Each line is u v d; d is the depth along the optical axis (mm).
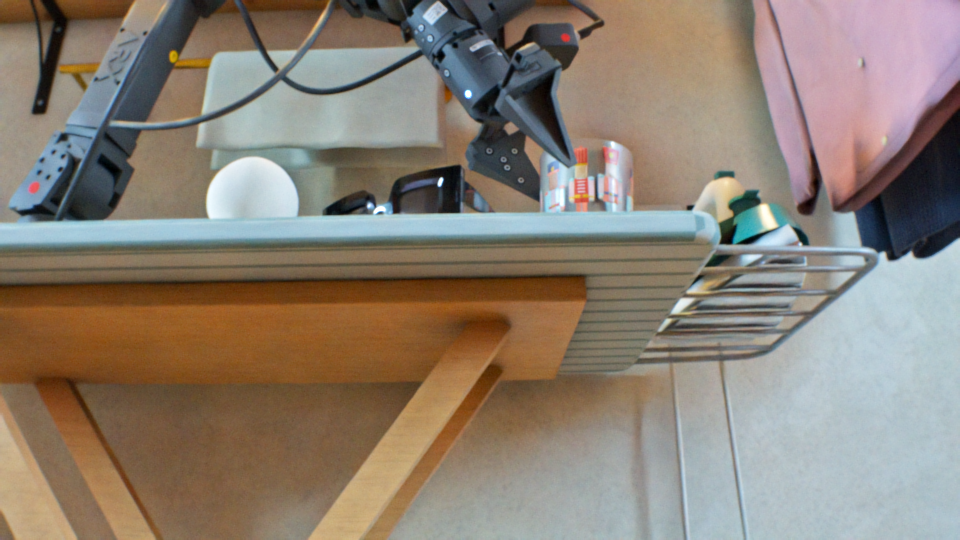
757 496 898
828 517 888
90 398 941
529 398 943
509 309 646
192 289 635
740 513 848
